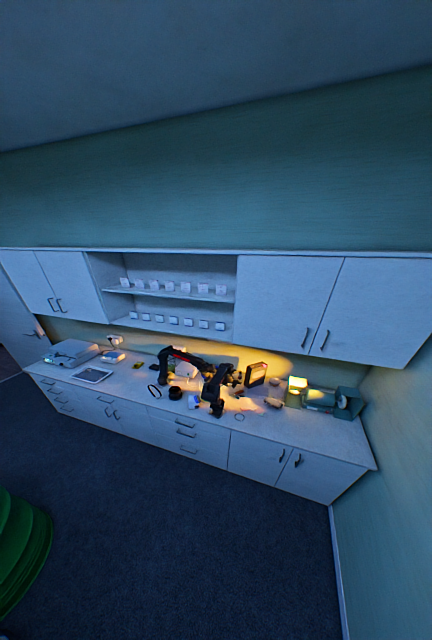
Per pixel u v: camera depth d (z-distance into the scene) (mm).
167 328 1333
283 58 625
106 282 1331
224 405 1335
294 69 664
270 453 1212
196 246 1214
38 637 934
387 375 1089
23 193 1395
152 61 638
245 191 984
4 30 548
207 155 953
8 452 1761
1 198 1479
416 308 772
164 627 960
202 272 1286
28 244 1652
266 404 1345
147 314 1422
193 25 533
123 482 1543
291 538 1253
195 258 1248
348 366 1338
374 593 824
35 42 580
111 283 1371
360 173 826
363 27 535
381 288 772
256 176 938
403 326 822
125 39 570
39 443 1841
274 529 1293
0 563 917
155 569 1131
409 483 780
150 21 524
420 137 728
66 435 1920
